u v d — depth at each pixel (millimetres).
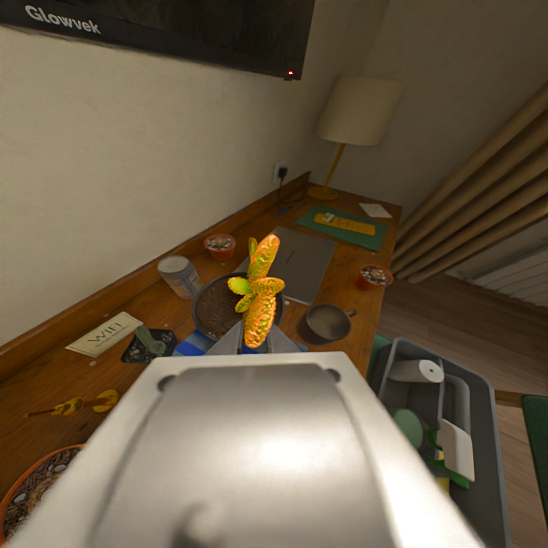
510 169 834
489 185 906
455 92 803
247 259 521
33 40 167
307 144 797
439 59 757
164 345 281
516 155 721
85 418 269
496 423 434
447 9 671
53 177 224
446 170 1015
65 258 281
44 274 270
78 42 187
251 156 521
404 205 1247
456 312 1324
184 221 444
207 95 324
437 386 478
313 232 678
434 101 847
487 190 913
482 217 951
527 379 1033
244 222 670
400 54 789
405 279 1518
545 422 432
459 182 874
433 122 899
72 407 219
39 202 226
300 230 679
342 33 560
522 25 636
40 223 237
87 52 195
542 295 1203
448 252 1232
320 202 865
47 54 176
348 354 373
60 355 323
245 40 266
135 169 294
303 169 924
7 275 238
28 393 283
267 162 608
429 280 1538
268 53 310
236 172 505
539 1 596
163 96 271
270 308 105
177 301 421
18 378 295
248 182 580
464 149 924
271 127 524
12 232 221
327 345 382
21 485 190
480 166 877
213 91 329
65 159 224
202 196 448
